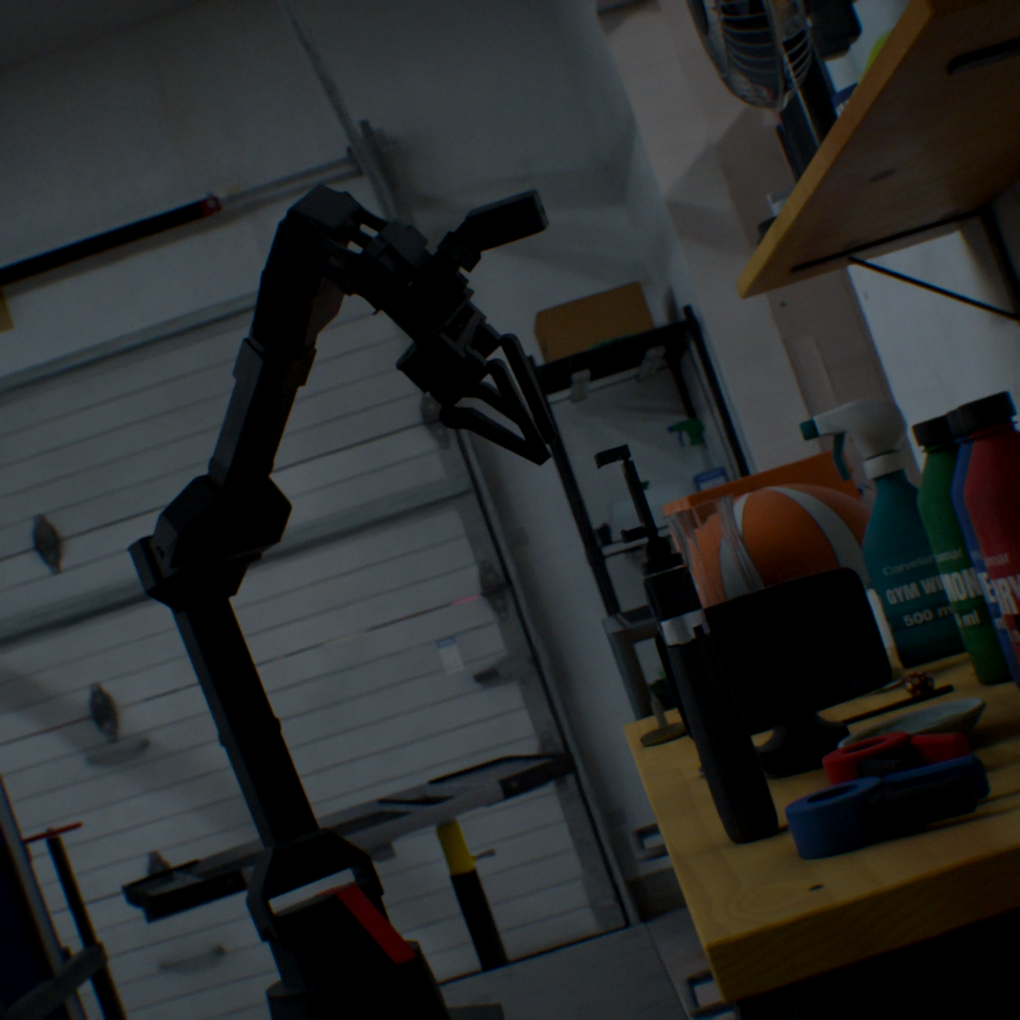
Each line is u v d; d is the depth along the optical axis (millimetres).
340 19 5726
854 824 991
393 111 5711
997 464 1227
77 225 5729
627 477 1128
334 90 4103
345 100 5717
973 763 1001
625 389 5663
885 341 2625
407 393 5623
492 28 5711
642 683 2119
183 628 1493
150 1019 5585
